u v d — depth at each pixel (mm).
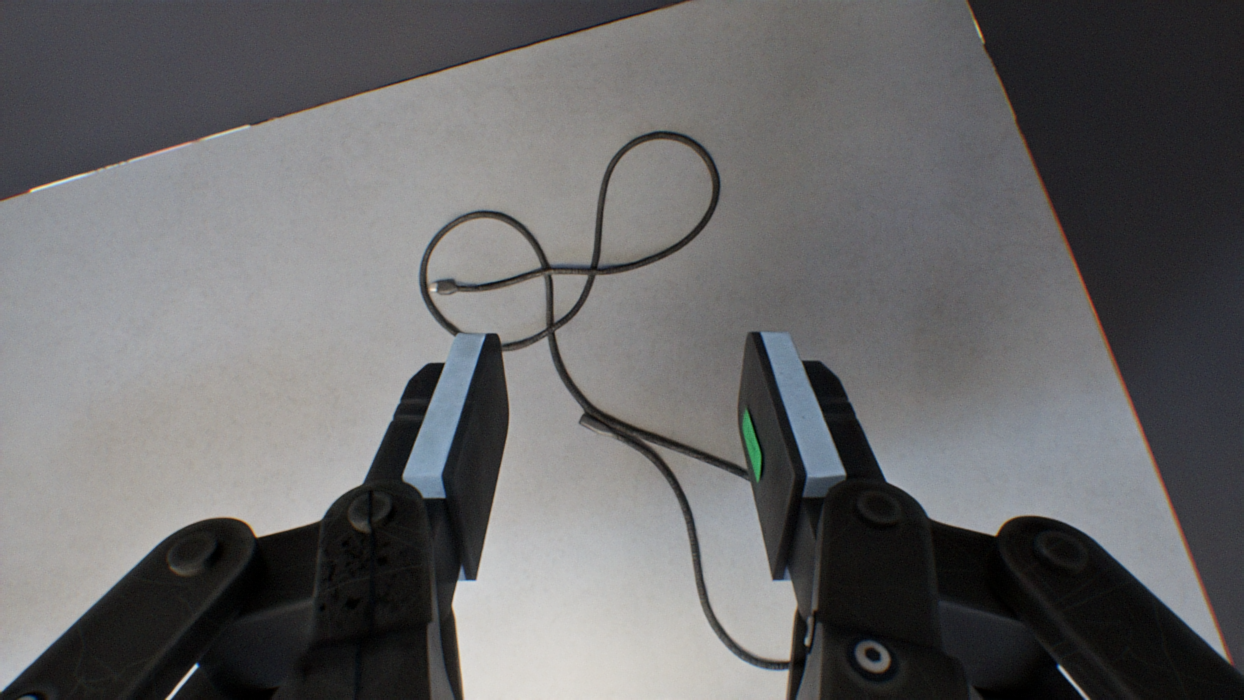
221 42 514
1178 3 371
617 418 531
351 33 538
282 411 560
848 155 552
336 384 560
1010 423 500
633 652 497
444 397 96
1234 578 435
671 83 581
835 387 103
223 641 71
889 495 76
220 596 68
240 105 587
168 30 490
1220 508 433
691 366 533
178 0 467
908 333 520
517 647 506
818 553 73
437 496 85
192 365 576
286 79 570
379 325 566
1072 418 496
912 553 71
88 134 574
